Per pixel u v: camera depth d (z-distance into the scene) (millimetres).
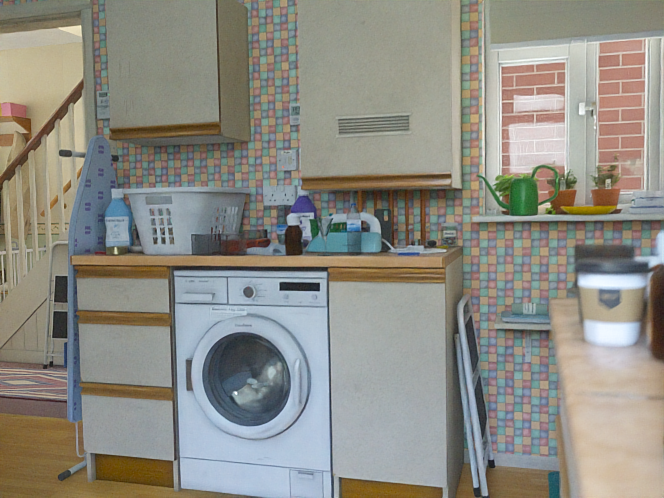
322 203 2952
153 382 2582
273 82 2979
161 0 2755
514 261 2741
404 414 2315
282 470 2477
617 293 810
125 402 2623
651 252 2597
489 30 2845
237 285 2473
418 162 2446
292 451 2459
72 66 5562
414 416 2305
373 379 2337
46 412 3662
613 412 566
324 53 2517
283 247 2605
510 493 2535
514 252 2739
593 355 774
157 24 2767
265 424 2437
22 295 4820
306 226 2875
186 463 2588
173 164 3142
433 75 2411
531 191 2567
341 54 2500
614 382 658
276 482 2487
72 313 2667
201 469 2571
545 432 2751
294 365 2385
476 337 2764
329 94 2522
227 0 2791
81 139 5583
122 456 2695
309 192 2965
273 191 2981
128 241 2760
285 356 2396
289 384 2414
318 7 2512
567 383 660
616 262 814
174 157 3138
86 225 2714
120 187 3228
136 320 2593
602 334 827
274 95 2982
